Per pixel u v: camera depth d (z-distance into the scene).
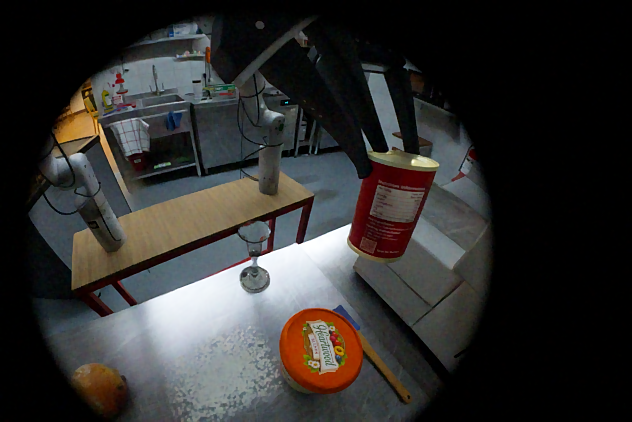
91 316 1.282
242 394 0.311
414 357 0.387
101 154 1.411
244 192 0.944
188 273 1.557
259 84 0.586
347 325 0.281
